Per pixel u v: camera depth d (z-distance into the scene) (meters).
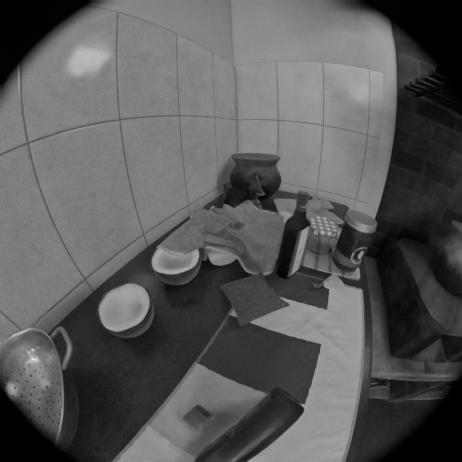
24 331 0.113
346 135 0.510
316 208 0.546
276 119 0.620
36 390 0.083
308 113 0.540
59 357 0.106
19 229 0.141
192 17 0.245
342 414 0.108
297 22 0.293
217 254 0.362
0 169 0.088
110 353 0.197
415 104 0.257
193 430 0.117
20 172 0.123
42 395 0.086
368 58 0.266
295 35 0.341
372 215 0.617
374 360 0.303
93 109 0.201
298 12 0.254
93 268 0.304
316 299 0.289
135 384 0.163
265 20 0.333
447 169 0.282
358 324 0.224
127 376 0.171
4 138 0.077
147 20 0.164
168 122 0.386
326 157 0.607
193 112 0.452
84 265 0.281
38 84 0.085
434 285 0.257
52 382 0.113
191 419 0.115
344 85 0.392
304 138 0.611
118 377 0.166
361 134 0.471
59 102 0.136
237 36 0.431
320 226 0.373
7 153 0.091
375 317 0.427
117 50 0.165
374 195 0.571
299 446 0.087
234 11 0.334
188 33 0.278
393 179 0.478
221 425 0.124
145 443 0.090
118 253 0.365
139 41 0.187
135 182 0.364
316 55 0.368
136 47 0.193
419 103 0.242
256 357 0.210
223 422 0.128
